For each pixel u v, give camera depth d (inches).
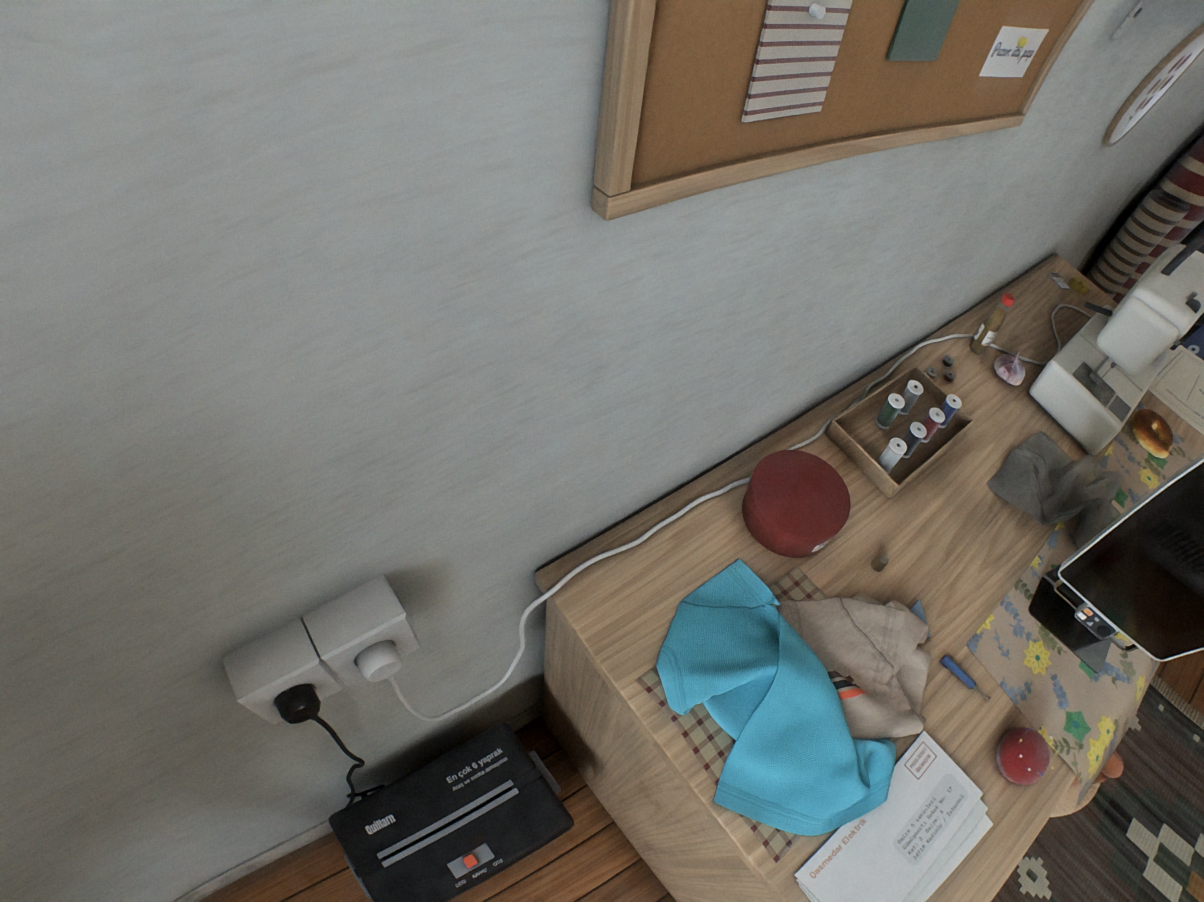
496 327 15.46
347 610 19.65
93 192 7.32
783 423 33.92
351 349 13.14
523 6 9.46
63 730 15.23
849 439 32.04
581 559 28.07
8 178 6.56
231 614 16.90
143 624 14.59
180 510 12.98
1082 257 65.16
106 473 10.86
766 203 18.21
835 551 29.25
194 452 12.19
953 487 32.11
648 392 22.43
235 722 21.66
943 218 27.36
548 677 38.92
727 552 28.83
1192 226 58.52
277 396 12.72
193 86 7.25
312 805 35.71
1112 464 34.43
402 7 8.30
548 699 43.15
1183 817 46.95
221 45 7.08
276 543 16.05
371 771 36.95
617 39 10.63
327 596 19.45
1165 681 55.17
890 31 14.36
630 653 25.68
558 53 10.65
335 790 35.88
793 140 15.87
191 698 18.56
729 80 12.93
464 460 18.74
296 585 17.97
